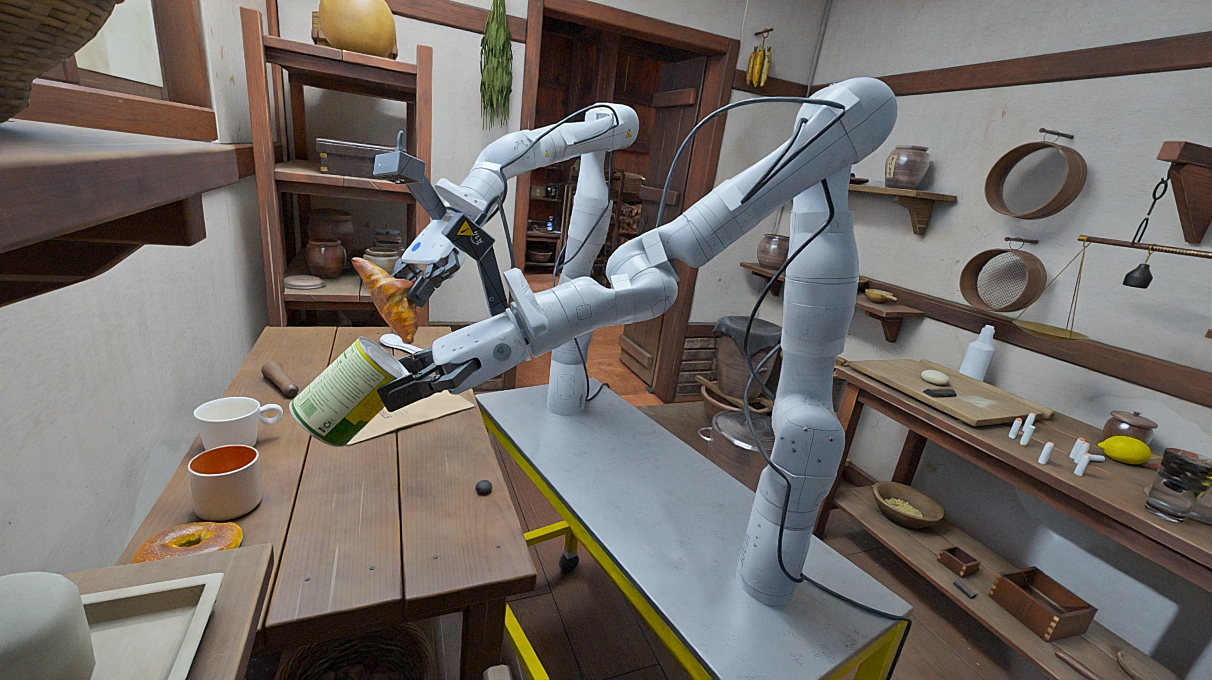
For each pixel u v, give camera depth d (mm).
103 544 753
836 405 2343
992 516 1995
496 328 599
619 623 1607
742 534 960
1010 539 1941
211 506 711
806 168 608
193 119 1078
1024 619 1551
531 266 6703
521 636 1287
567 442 1195
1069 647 1495
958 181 2098
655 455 1189
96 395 736
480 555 725
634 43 6230
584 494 1015
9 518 570
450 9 2079
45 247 286
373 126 2129
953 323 2104
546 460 1113
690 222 638
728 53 2570
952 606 1862
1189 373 1506
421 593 653
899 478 2205
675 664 1499
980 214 2023
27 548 598
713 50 2562
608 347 4063
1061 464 1377
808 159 604
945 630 1752
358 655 1158
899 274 2336
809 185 621
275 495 793
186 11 1147
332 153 1468
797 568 792
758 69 2540
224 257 1319
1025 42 1885
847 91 586
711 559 886
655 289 632
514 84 2270
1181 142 1292
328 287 1601
